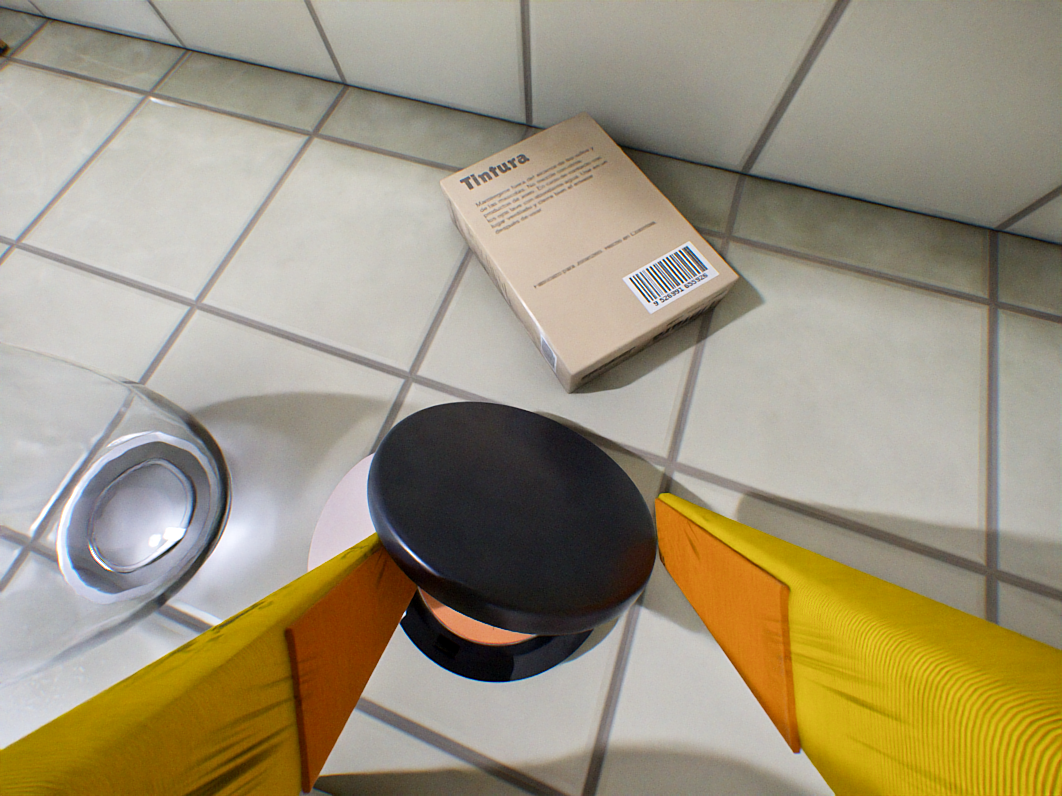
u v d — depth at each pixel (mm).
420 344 162
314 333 165
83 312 173
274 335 166
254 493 145
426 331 163
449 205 166
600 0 141
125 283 177
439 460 97
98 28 235
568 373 134
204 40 216
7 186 199
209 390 159
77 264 182
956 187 156
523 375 155
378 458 91
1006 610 124
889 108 141
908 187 162
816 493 137
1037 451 138
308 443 150
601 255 145
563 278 143
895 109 140
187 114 210
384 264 175
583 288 141
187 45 223
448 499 86
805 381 150
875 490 137
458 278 171
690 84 155
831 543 132
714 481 140
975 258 164
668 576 131
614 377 154
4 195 197
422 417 111
